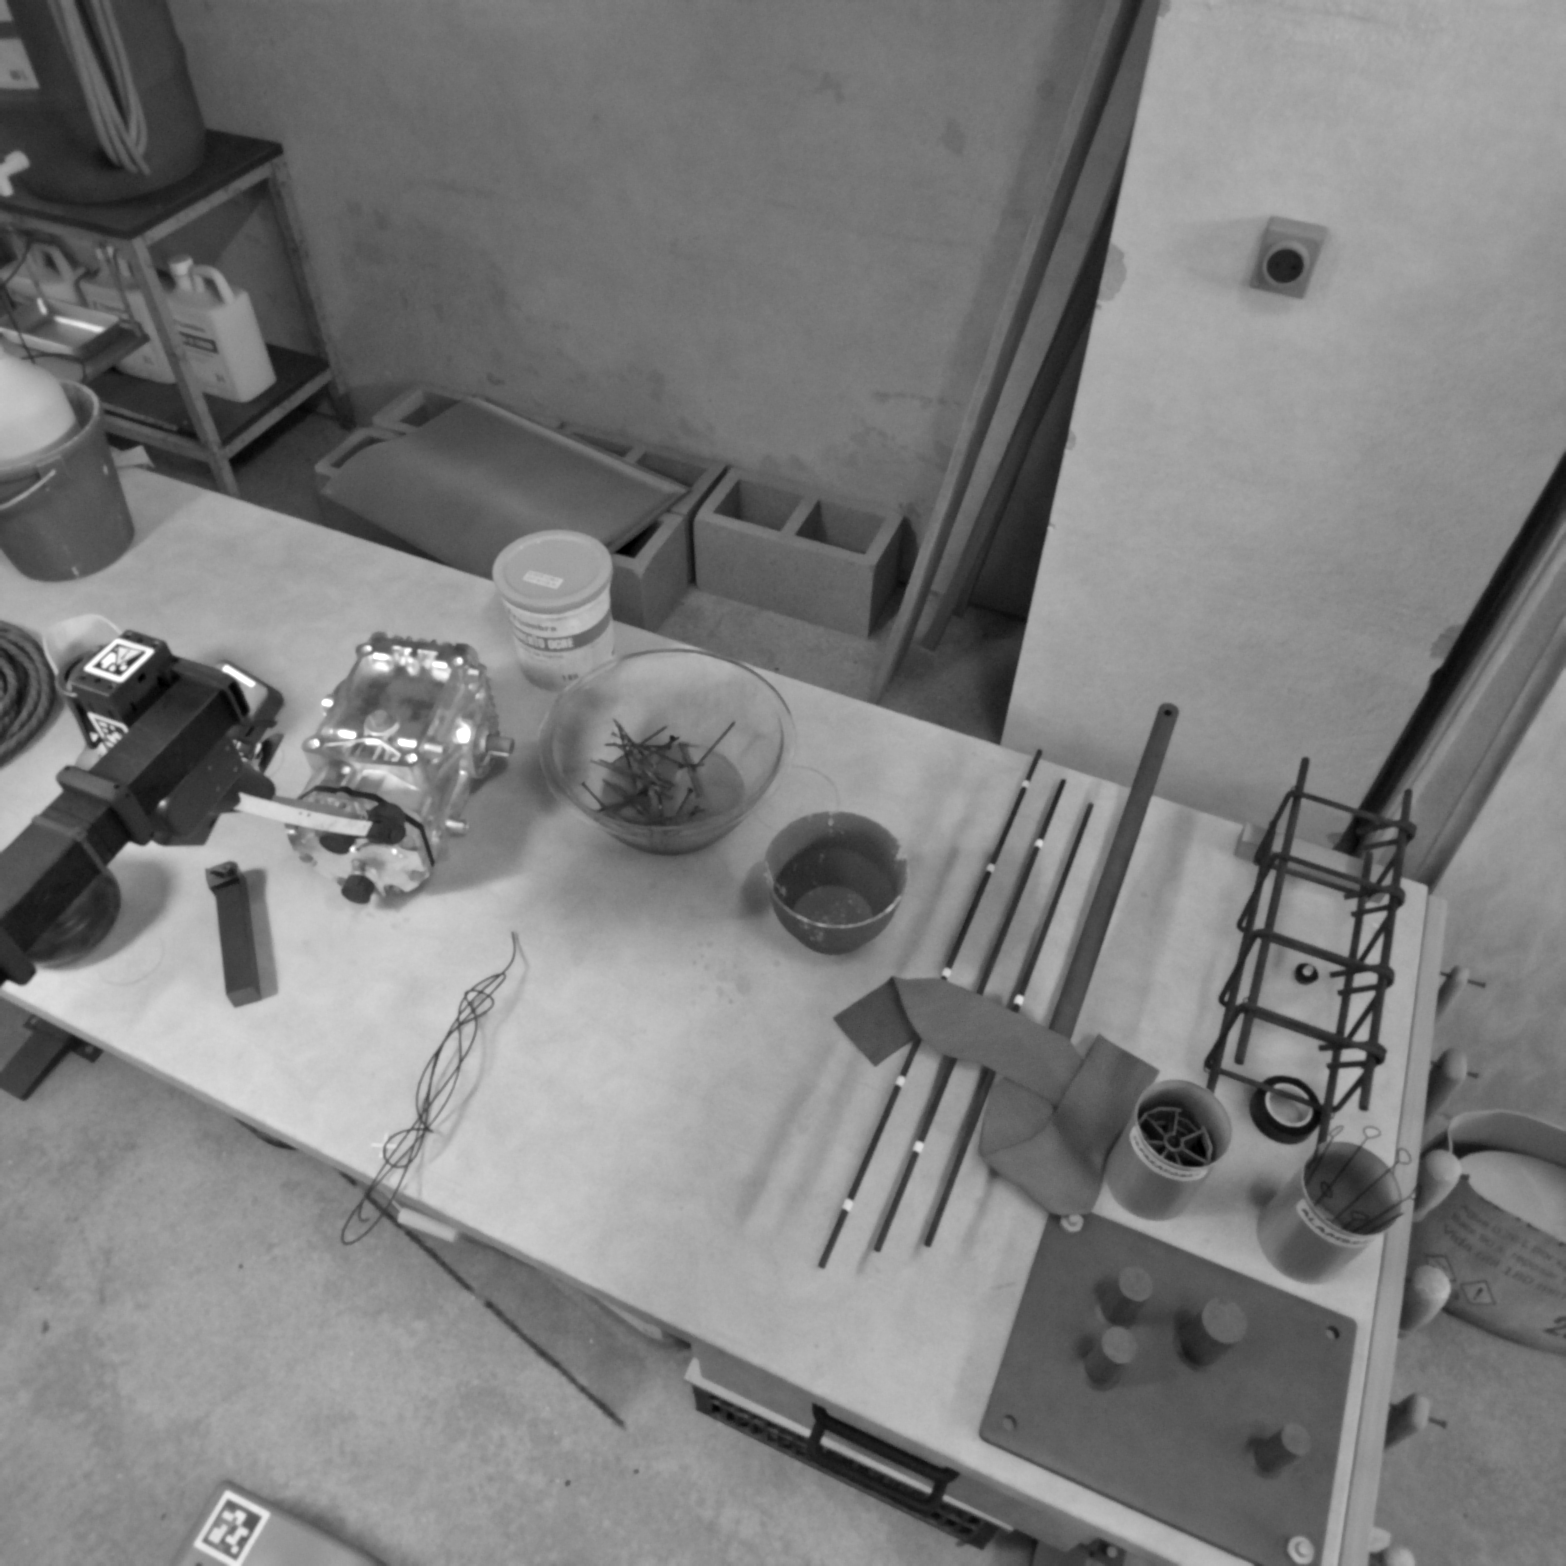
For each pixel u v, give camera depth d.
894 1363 0.916
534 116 2.172
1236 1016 0.983
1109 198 1.802
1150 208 1.413
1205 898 1.205
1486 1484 1.474
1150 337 1.524
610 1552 1.421
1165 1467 0.860
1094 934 1.127
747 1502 1.459
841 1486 1.472
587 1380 1.548
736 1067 1.077
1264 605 1.730
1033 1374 0.902
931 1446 0.879
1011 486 2.238
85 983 1.122
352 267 2.612
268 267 2.716
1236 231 1.390
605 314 2.423
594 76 2.070
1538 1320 1.506
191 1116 1.775
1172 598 1.788
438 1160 1.016
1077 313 1.827
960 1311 0.942
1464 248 1.301
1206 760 1.983
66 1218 1.670
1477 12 1.149
